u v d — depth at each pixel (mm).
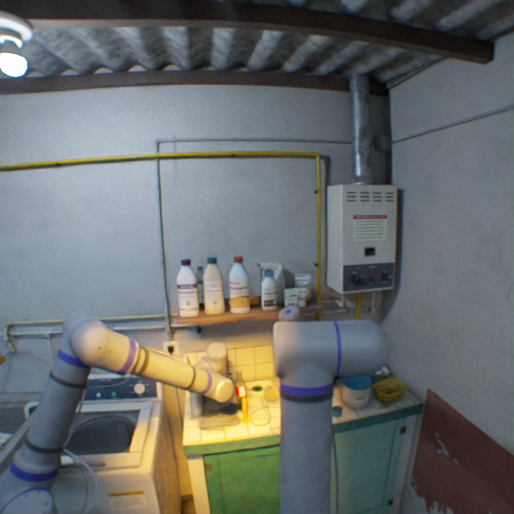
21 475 840
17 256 1471
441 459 1343
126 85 1409
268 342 1812
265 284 1479
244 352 1782
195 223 1626
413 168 1515
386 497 1595
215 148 1582
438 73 1244
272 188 1671
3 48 693
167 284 1650
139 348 1014
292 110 1620
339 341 695
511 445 984
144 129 1498
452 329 1303
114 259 1577
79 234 1521
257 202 1668
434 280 1420
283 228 1718
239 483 1391
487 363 1103
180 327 1701
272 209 1690
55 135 1415
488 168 1058
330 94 1642
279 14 817
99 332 894
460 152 1189
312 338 703
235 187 1634
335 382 1718
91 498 1079
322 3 868
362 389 1477
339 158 1711
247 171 1632
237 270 1441
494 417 1060
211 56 1355
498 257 1047
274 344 707
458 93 1152
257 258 1718
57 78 1319
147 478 1104
